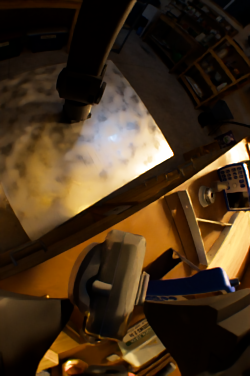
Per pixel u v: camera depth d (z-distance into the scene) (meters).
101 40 0.093
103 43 0.097
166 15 1.178
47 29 0.693
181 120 1.779
